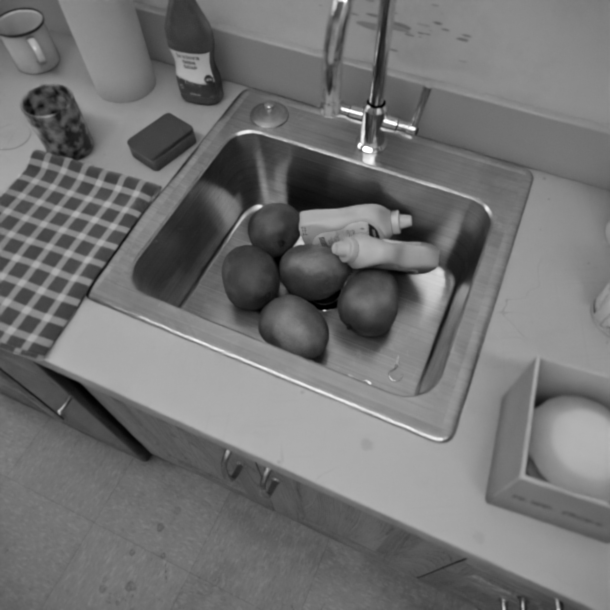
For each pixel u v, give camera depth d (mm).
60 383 973
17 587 1346
